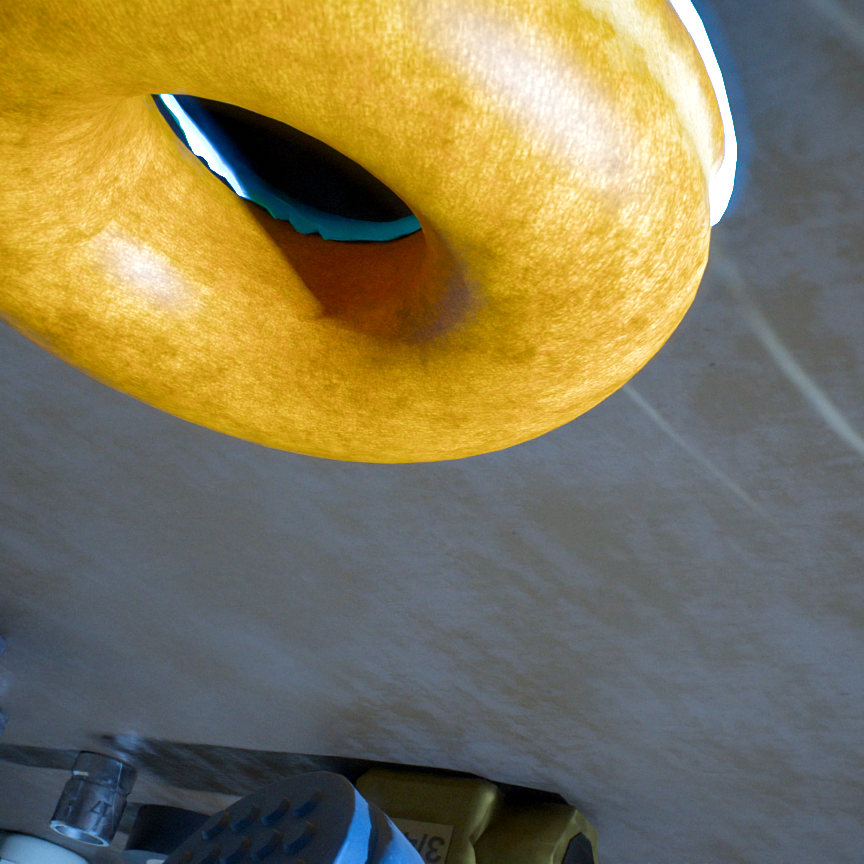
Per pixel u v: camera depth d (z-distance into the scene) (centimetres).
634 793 35.4
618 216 11.5
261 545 27.9
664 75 11.4
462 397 14.5
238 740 41.3
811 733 28.7
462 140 10.7
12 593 34.9
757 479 20.6
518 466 22.2
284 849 10.2
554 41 10.4
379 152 11.0
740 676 27.1
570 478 22.1
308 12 10.0
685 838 37.7
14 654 39.7
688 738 30.9
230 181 15.8
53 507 29.1
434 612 28.5
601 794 36.2
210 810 50.7
